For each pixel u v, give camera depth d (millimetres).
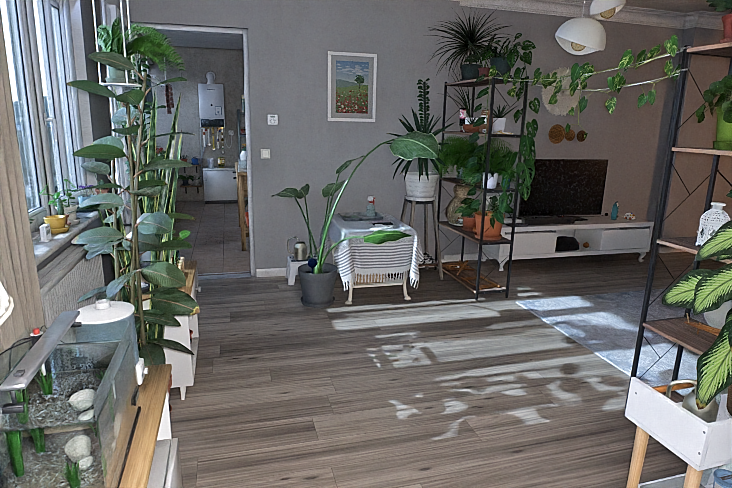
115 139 1860
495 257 5042
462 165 4657
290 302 4054
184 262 2992
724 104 2001
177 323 2135
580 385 2855
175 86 8261
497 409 2599
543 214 5347
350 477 2077
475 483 2056
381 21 4432
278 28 4219
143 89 1794
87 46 3452
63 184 3103
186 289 2525
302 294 4019
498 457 2221
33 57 2597
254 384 2790
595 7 3041
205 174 8395
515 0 4825
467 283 4401
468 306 4058
